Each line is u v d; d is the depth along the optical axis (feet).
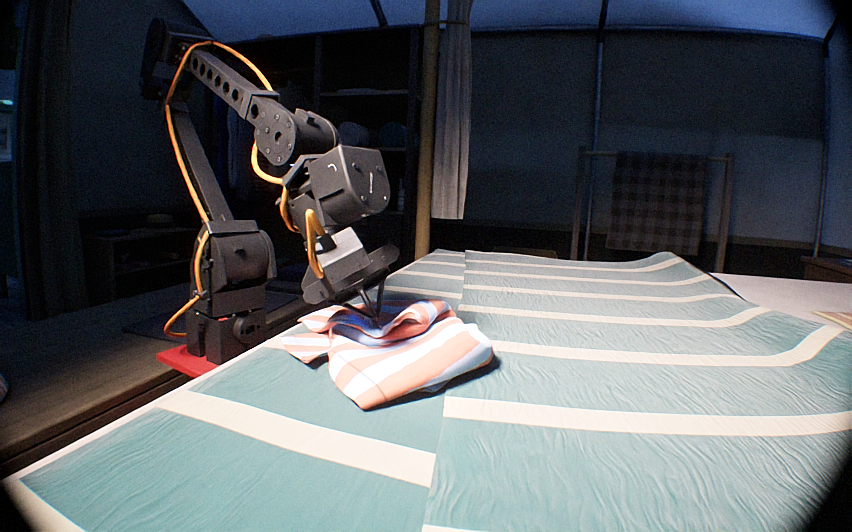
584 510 0.778
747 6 6.737
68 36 6.122
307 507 0.774
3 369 1.838
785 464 0.874
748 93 7.354
